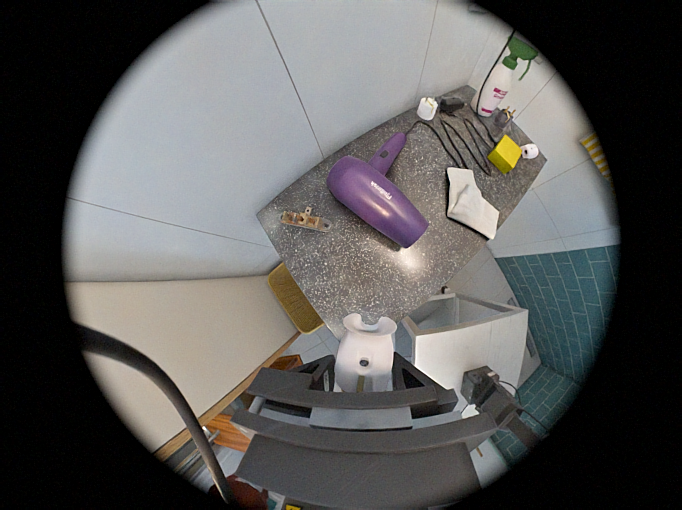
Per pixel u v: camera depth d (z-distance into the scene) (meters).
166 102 0.075
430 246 0.275
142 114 0.064
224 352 0.296
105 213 0.086
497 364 0.324
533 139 0.316
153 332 0.175
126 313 0.142
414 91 0.264
